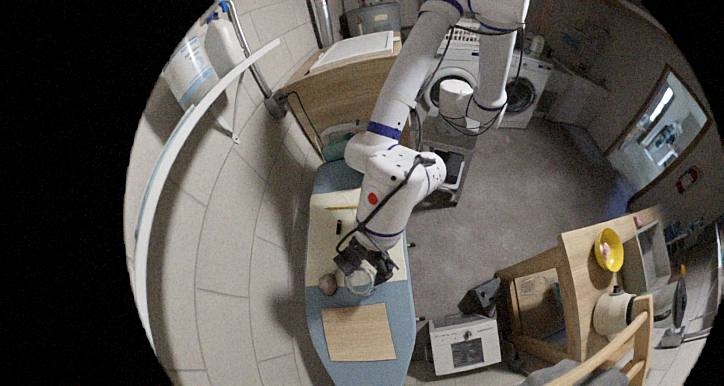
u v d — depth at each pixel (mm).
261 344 320
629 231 586
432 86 1417
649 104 795
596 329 416
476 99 705
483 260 1409
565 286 589
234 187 340
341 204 613
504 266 1386
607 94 1437
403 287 510
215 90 96
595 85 1375
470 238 1479
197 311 141
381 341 441
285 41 403
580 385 145
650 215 625
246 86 301
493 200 1616
